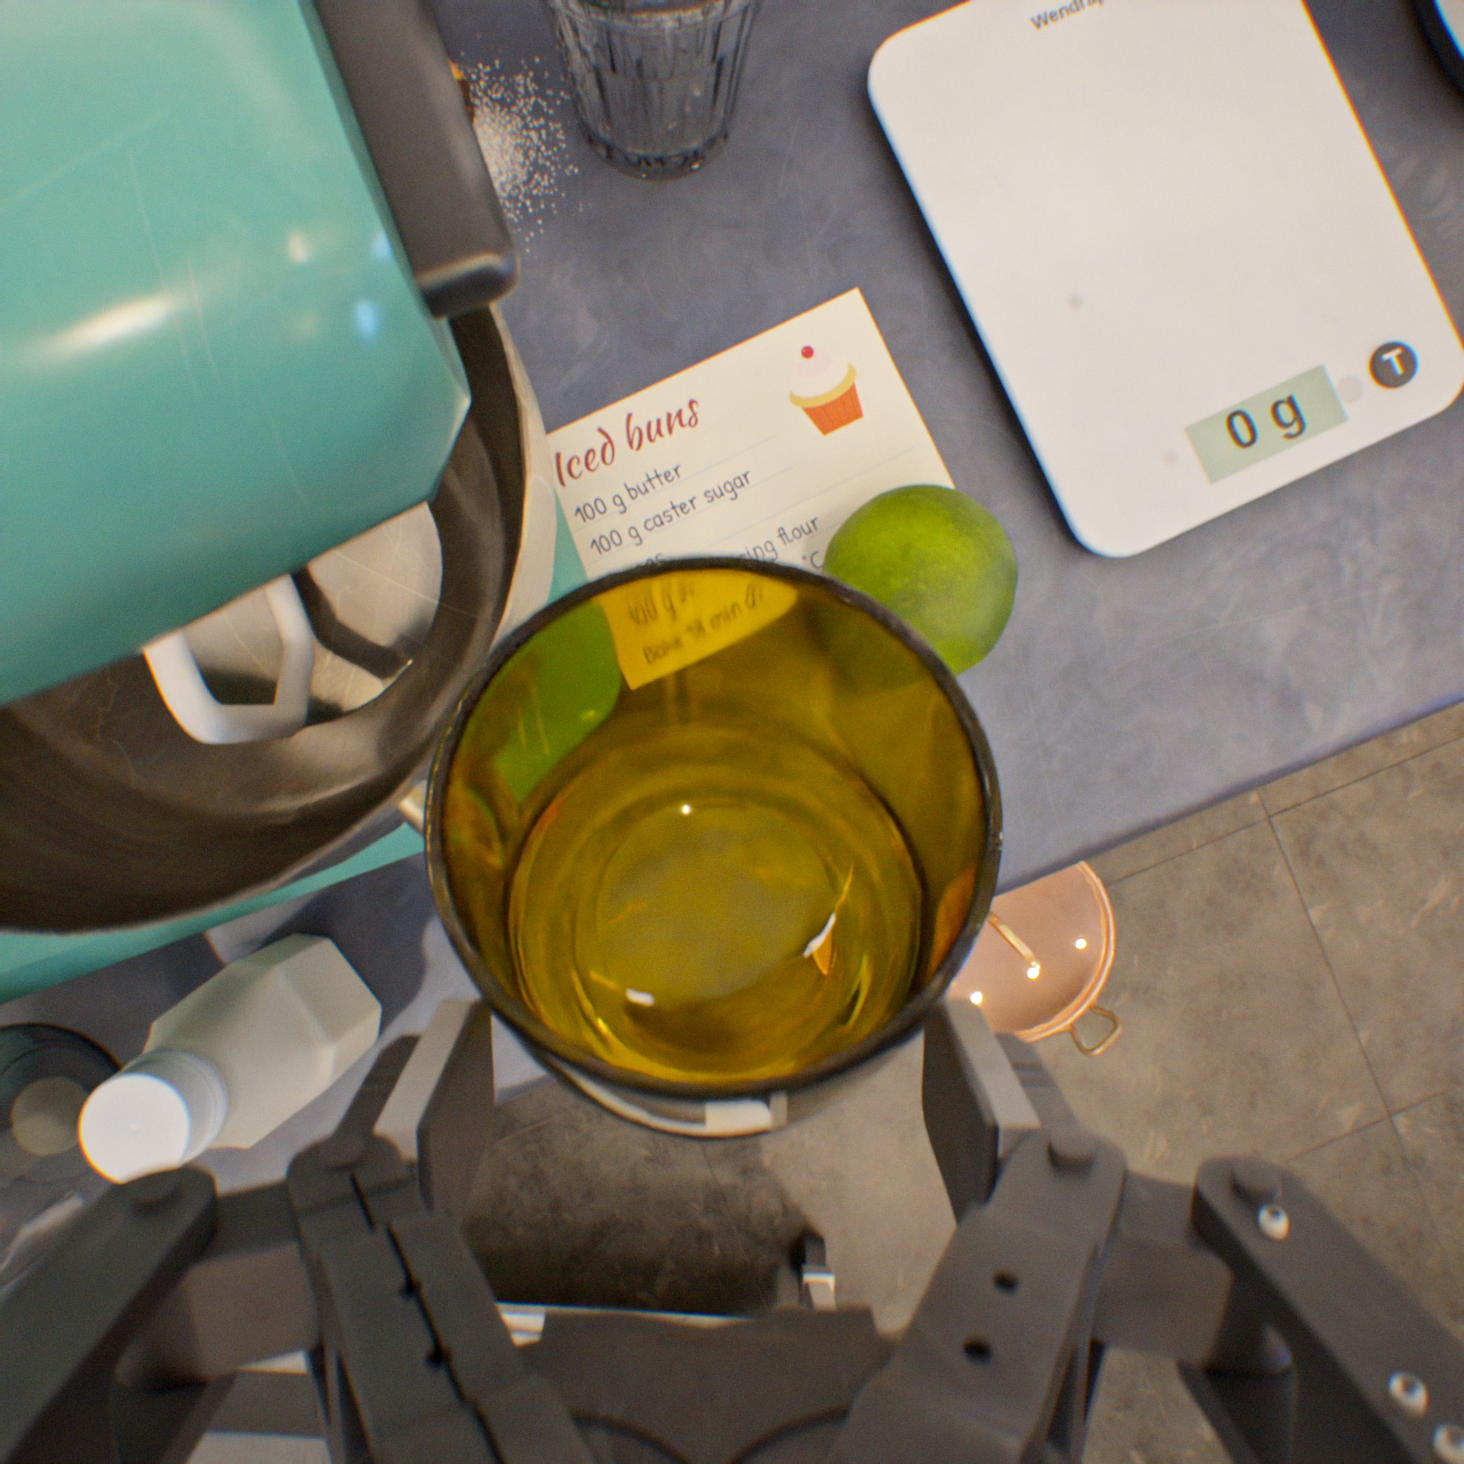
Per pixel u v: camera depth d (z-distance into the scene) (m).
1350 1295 0.104
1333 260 0.427
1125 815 0.439
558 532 0.400
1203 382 0.424
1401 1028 1.371
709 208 0.436
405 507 0.183
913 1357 0.090
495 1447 0.078
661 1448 0.088
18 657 0.160
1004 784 0.437
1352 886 1.372
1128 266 0.424
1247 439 0.424
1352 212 0.428
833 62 0.439
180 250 0.129
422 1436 0.080
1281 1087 1.364
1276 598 0.442
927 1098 0.168
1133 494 0.422
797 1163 1.339
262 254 0.131
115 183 0.127
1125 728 0.439
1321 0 0.447
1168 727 0.440
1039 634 0.438
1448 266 0.447
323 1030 0.367
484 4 0.433
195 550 0.155
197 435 0.137
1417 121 0.448
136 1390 0.117
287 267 0.133
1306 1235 0.112
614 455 0.431
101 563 0.146
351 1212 0.115
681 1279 1.331
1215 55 0.426
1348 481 0.444
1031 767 0.437
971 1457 0.078
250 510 0.152
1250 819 1.368
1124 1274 0.120
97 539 0.142
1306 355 0.426
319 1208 0.116
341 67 0.164
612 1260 1.328
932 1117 0.165
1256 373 0.425
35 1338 0.098
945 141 0.422
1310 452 0.425
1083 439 0.422
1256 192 0.426
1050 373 0.422
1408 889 1.375
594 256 0.434
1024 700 0.438
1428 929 1.375
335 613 0.386
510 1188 1.325
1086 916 1.237
